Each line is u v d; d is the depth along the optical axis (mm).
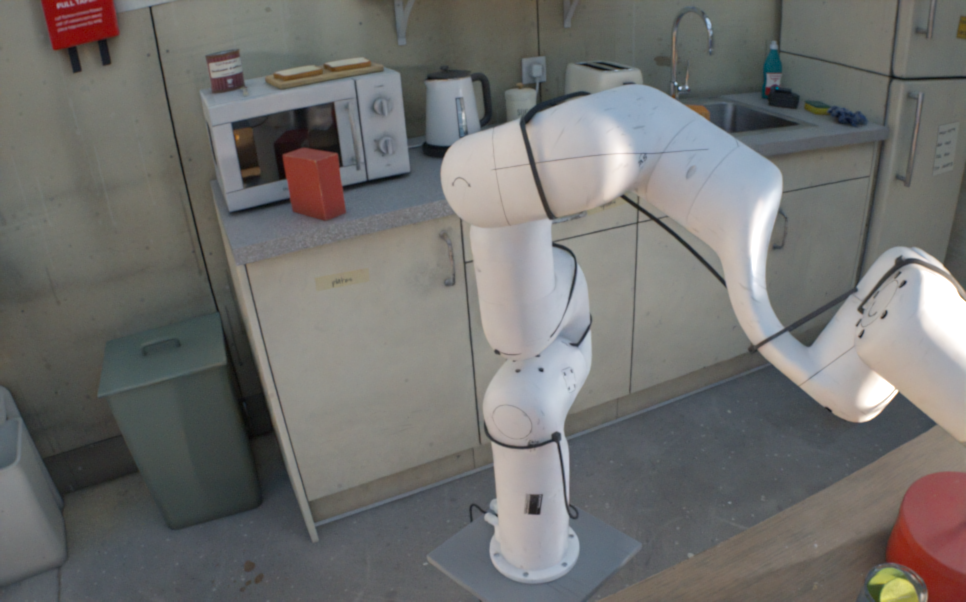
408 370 1820
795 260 2284
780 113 2253
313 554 1917
